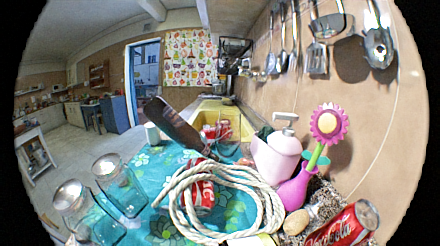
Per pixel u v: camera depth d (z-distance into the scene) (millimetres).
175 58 1676
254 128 557
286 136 206
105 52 1477
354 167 80
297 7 176
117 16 994
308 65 205
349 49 83
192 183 156
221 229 122
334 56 122
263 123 457
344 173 97
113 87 1803
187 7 1384
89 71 1437
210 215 147
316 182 144
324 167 148
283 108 336
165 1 1091
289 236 92
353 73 88
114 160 101
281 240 89
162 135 417
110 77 1714
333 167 125
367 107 69
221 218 142
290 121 205
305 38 192
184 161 286
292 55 236
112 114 1601
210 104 1083
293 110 281
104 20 886
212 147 370
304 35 193
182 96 1975
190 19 1487
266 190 188
